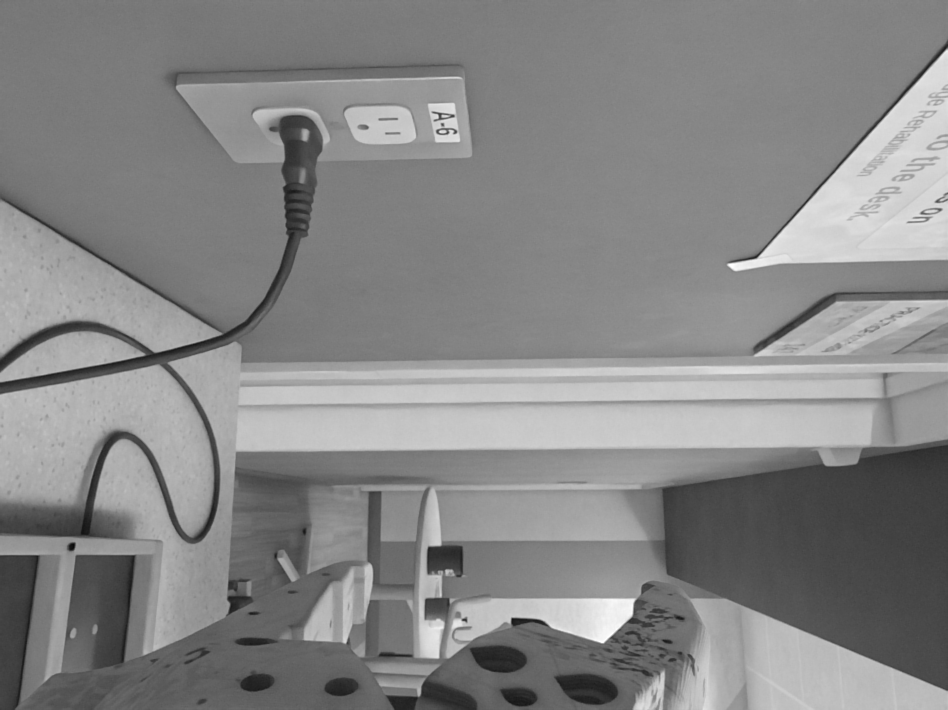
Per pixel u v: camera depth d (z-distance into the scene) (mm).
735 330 749
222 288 600
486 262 541
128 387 553
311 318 695
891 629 2424
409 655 2914
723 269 559
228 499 743
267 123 332
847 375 1980
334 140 350
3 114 337
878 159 381
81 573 469
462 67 303
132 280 561
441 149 359
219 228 474
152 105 330
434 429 1999
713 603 5959
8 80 311
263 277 573
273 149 359
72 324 484
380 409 2016
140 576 528
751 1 265
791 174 401
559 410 1994
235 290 606
